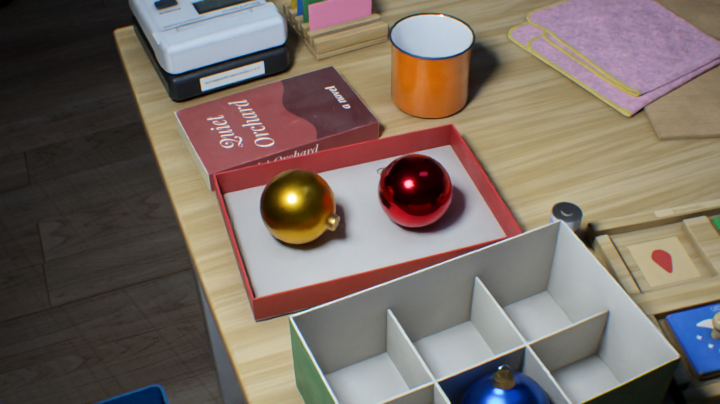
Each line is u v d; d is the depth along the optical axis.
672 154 0.876
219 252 0.787
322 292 0.729
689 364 0.676
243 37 0.917
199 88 0.933
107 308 1.700
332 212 0.765
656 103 0.929
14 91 2.223
